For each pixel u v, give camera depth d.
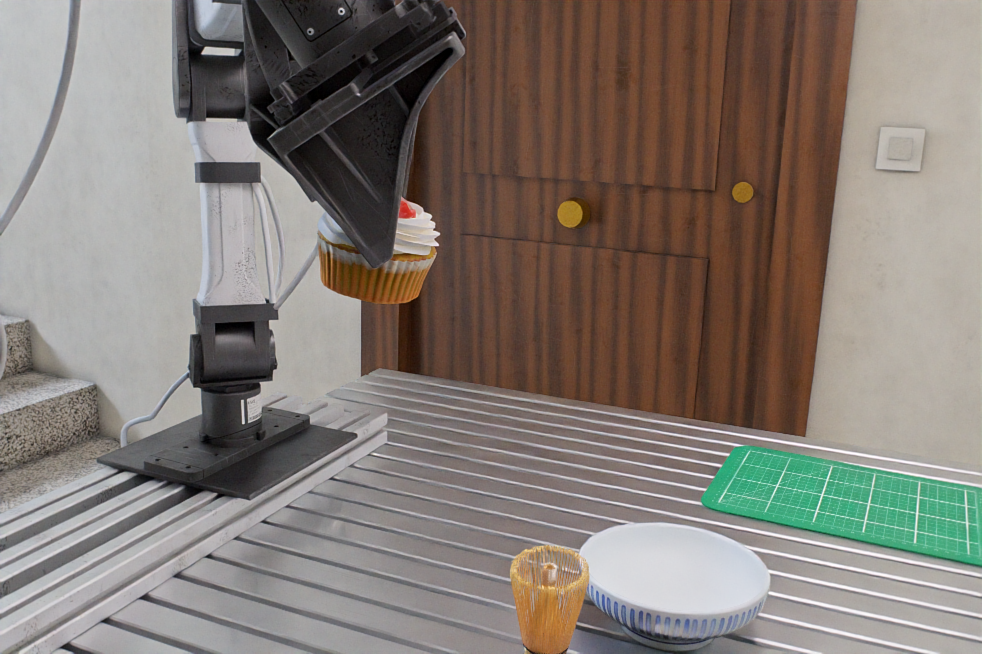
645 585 0.800
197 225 2.537
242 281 0.922
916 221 1.789
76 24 0.552
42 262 2.823
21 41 2.679
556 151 2.105
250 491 0.884
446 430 1.217
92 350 2.807
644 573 0.811
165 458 0.930
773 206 1.939
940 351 1.817
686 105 1.964
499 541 0.904
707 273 2.025
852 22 1.749
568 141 2.089
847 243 1.850
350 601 0.785
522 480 1.055
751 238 1.971
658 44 1.963
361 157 0.453
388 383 1.398
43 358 2.907
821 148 1.818
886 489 1.059
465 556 0.872
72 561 0.749
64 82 0.568
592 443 1.184
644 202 2.052
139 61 2.509
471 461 1.114
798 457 1.150
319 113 0.427
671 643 0.725
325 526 0.921
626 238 2.086
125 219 2.644
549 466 1.099
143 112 2.538
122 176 2.617
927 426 1.855
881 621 0.790
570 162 2.096
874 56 1.762
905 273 1.816
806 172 1.839
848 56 1.764
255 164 0.905
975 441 1.822
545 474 1.078
